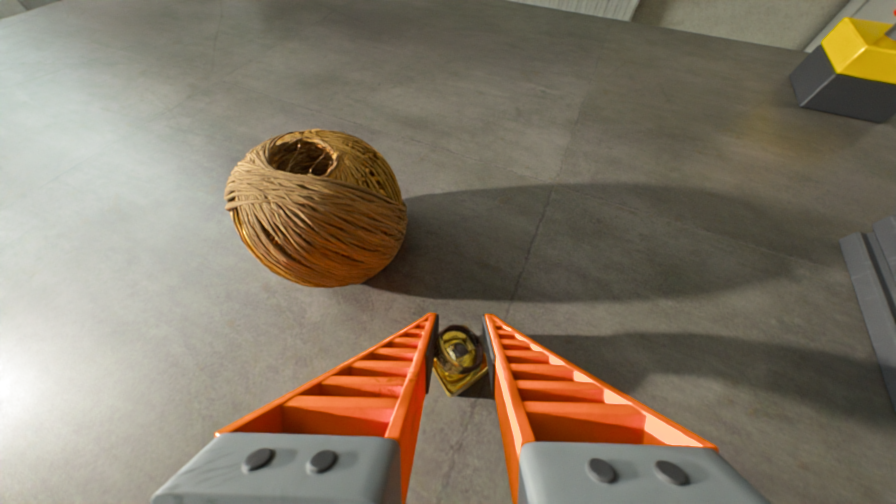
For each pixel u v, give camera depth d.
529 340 0.104
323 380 0.076
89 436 0.136
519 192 0.221
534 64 0.326
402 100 0.286
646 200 0.217
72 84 0.298
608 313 0.169
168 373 0.150
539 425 0.064
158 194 0.217
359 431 0.066
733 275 0.183
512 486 0.062
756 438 0.137
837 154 0.246
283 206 0.119
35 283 0.178
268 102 0.283
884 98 0.255
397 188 0.160
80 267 0.184
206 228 0.201
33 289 0.175
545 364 0.085
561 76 0.312
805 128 0.265
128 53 0.335
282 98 0.287
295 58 0.330
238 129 0.260
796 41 0.928
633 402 0.067
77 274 0.181
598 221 0.206
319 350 0.157
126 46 0.344
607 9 0.989
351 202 0.126
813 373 0.152
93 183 0.223
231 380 0.149
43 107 0.276
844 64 0.250
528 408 0.065
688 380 0.150
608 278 0.182
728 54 0.341
